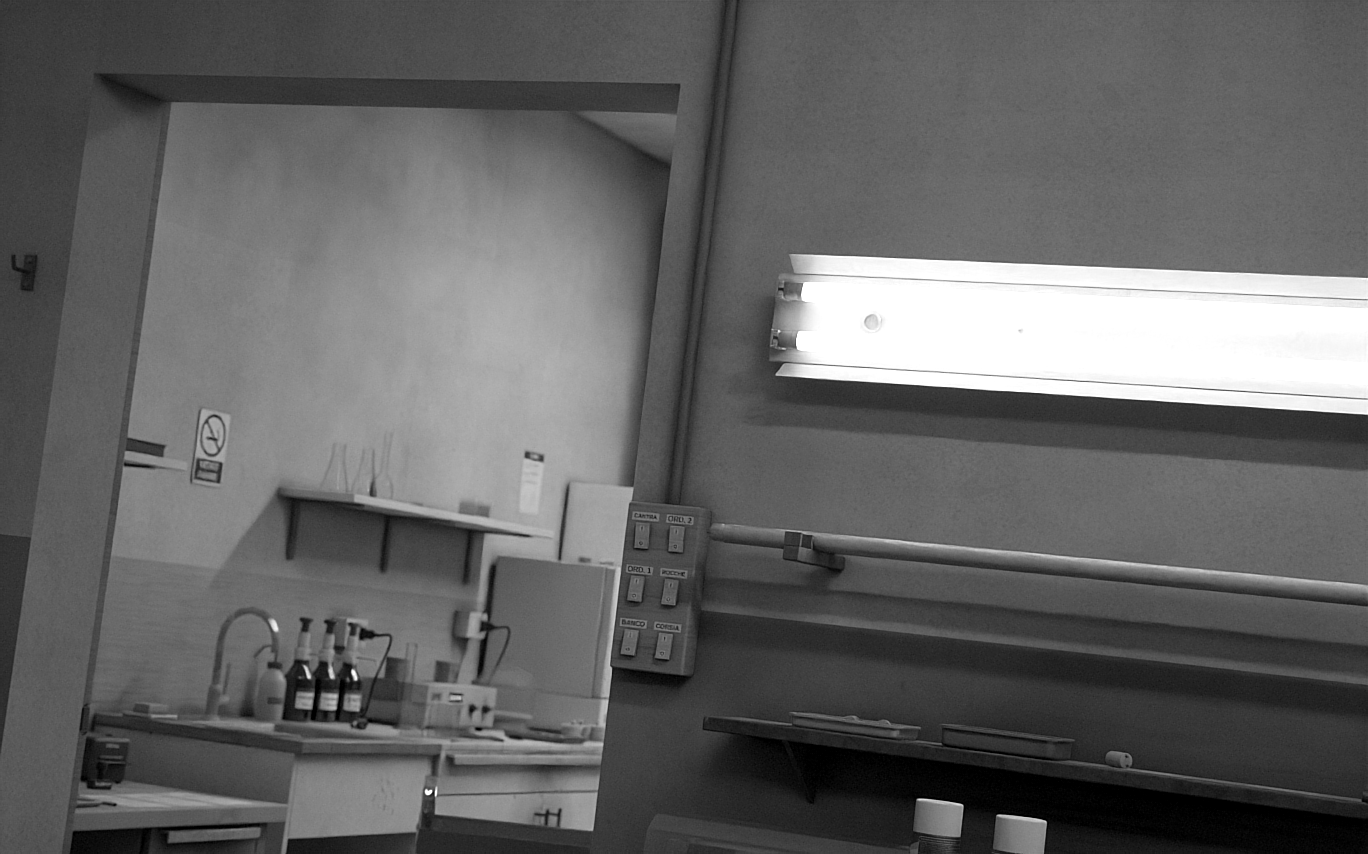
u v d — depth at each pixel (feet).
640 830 12.104
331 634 24.049
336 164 23.568
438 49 13.099
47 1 14.176
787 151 12.220
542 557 28.048
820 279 11.909
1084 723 11.290
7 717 13.713
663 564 12.062
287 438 23.143
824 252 12.077
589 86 12.818
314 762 20.266
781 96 12.269
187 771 20.373
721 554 12.105
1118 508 11.345
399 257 24.735
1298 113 11.233
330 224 23.547
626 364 29.681
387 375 24.689
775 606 11.960
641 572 12.103
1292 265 11.161
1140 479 11.320
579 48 12.759
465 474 26.283
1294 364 10.841
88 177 14.001
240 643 22.692
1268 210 11.234
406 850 21.983
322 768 20.385
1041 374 11.412
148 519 21.291
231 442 22.325
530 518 27.711
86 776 19.687
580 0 12.790
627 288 29.554
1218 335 11.107
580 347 28.533
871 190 12.017
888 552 11.305
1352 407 10.782
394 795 21.480
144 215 14.489
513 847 16.261
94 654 14.494
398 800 21.549
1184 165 11.413
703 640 12.089
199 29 13.732
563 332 28.115
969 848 11.436
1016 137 11.753
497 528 25.338
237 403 22.366
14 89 14.197
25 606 13.778
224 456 22.220
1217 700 11.065
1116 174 11.536
